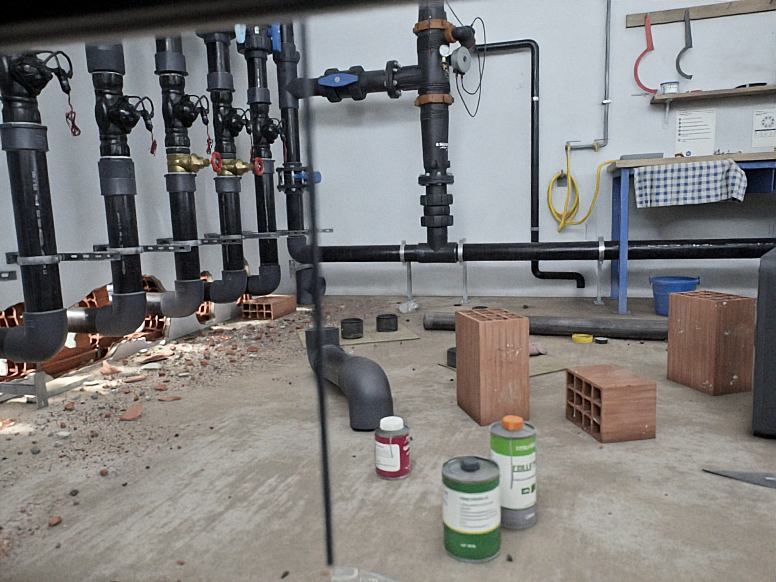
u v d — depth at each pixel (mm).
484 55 3629
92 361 2571
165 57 2618
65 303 2371
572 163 3793
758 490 1288
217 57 3006
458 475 1063
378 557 1085
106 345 2674
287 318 3490
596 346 2573
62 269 2357
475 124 3922
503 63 3823
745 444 1524
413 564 1061
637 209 3728
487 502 1048
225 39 3009
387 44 4006
